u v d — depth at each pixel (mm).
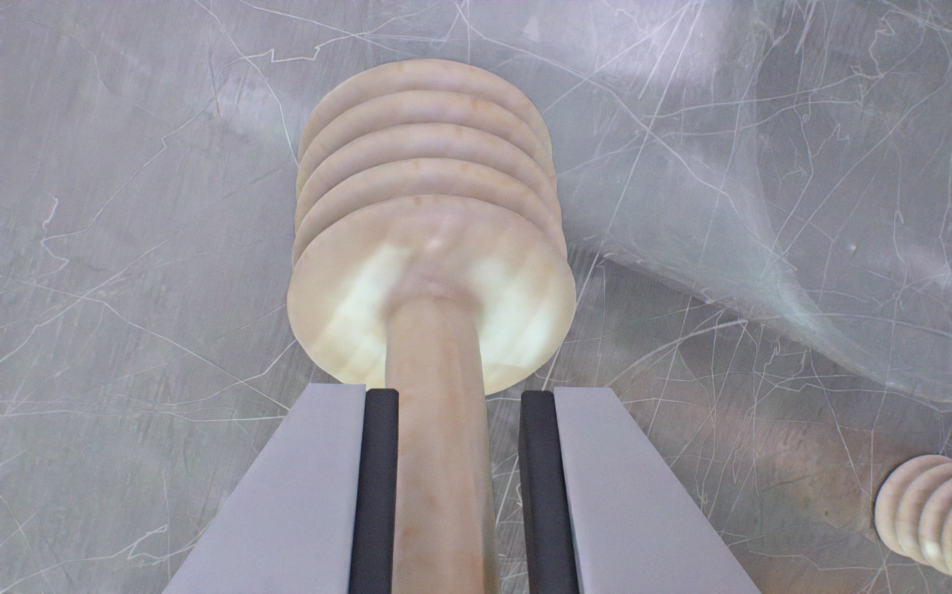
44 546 255
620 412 112
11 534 252
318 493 101
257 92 255
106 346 253
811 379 311
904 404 321
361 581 94
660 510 100
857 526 322
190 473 262
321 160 146
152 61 247
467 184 135
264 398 265
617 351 291
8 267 244
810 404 312
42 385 250
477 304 134
